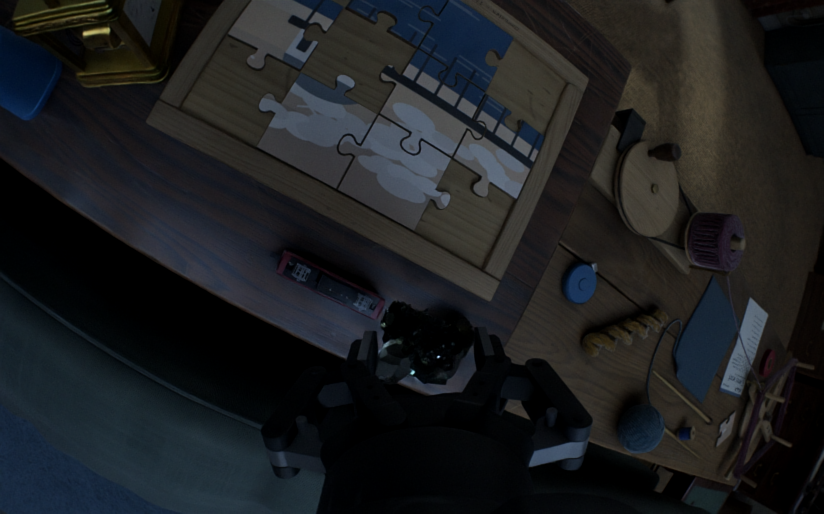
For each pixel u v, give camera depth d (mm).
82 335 283
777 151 1964
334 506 105
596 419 572
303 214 331
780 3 1526
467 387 179
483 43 348
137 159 281
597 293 536
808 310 2268
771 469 1975
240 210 315
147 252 294
